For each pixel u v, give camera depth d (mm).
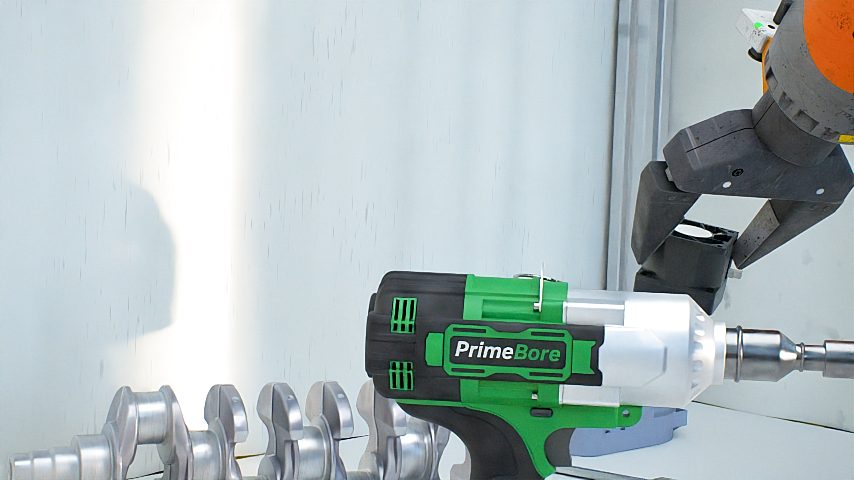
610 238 2215
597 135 2201
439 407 1214
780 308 2130
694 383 1192
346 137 1941
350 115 1941
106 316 1764
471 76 2052
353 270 1963
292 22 1878
